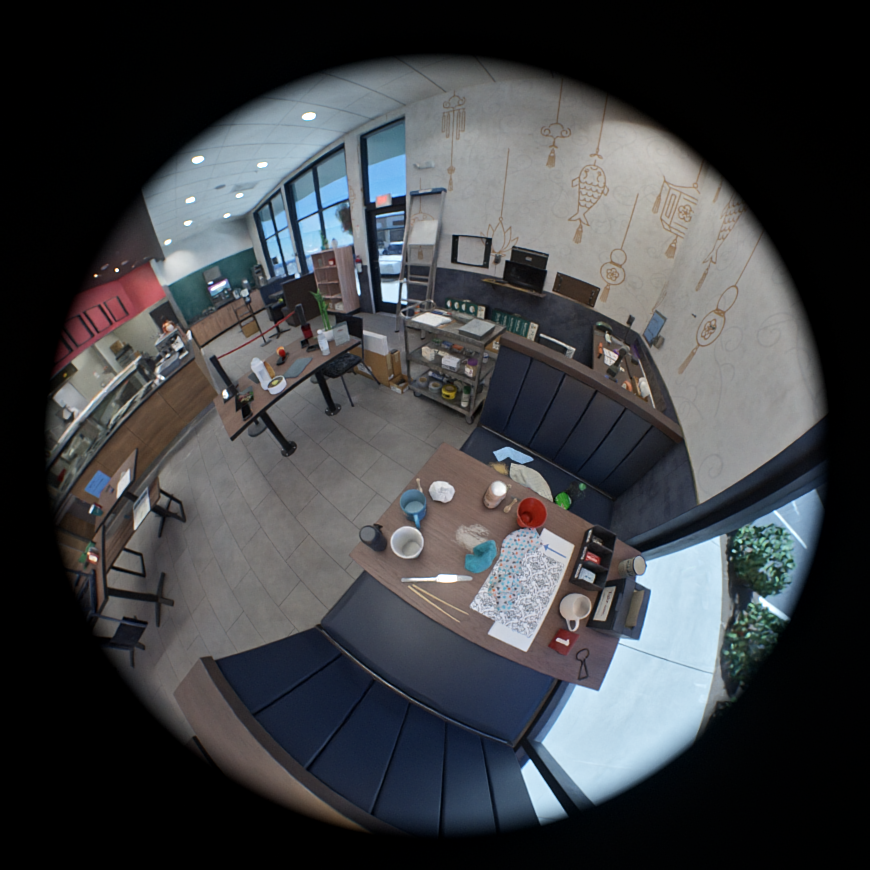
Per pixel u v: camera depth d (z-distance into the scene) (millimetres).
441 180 1437
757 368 238
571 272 1659
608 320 1764
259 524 1376
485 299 2534
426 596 605
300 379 1278
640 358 1433
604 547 597
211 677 159
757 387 243
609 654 411
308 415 2107
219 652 672
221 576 1046
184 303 3085
